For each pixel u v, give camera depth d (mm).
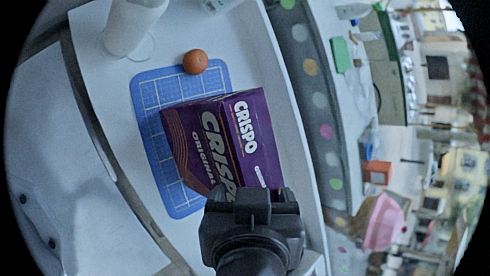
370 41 1941
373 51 1978
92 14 274
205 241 180
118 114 342
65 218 297
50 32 703
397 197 3516
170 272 1357
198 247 464
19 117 224
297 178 640
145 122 373
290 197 249
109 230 362
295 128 551
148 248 419
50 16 572
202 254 187
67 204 303
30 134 246
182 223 436
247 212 183
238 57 496
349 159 955
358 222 1332
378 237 1192
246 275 129
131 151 363
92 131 907
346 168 984
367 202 1378
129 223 392
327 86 857
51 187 280
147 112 374
